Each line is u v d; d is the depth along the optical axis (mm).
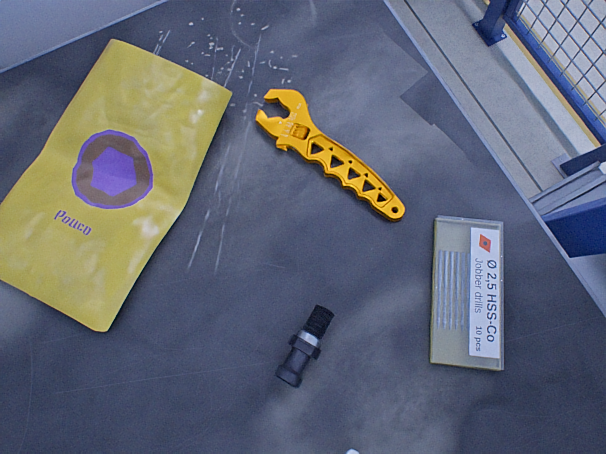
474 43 1663
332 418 375
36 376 385
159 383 383
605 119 1578
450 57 1648
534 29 1677
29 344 392
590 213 442
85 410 378
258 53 467
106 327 387
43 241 399
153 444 371
